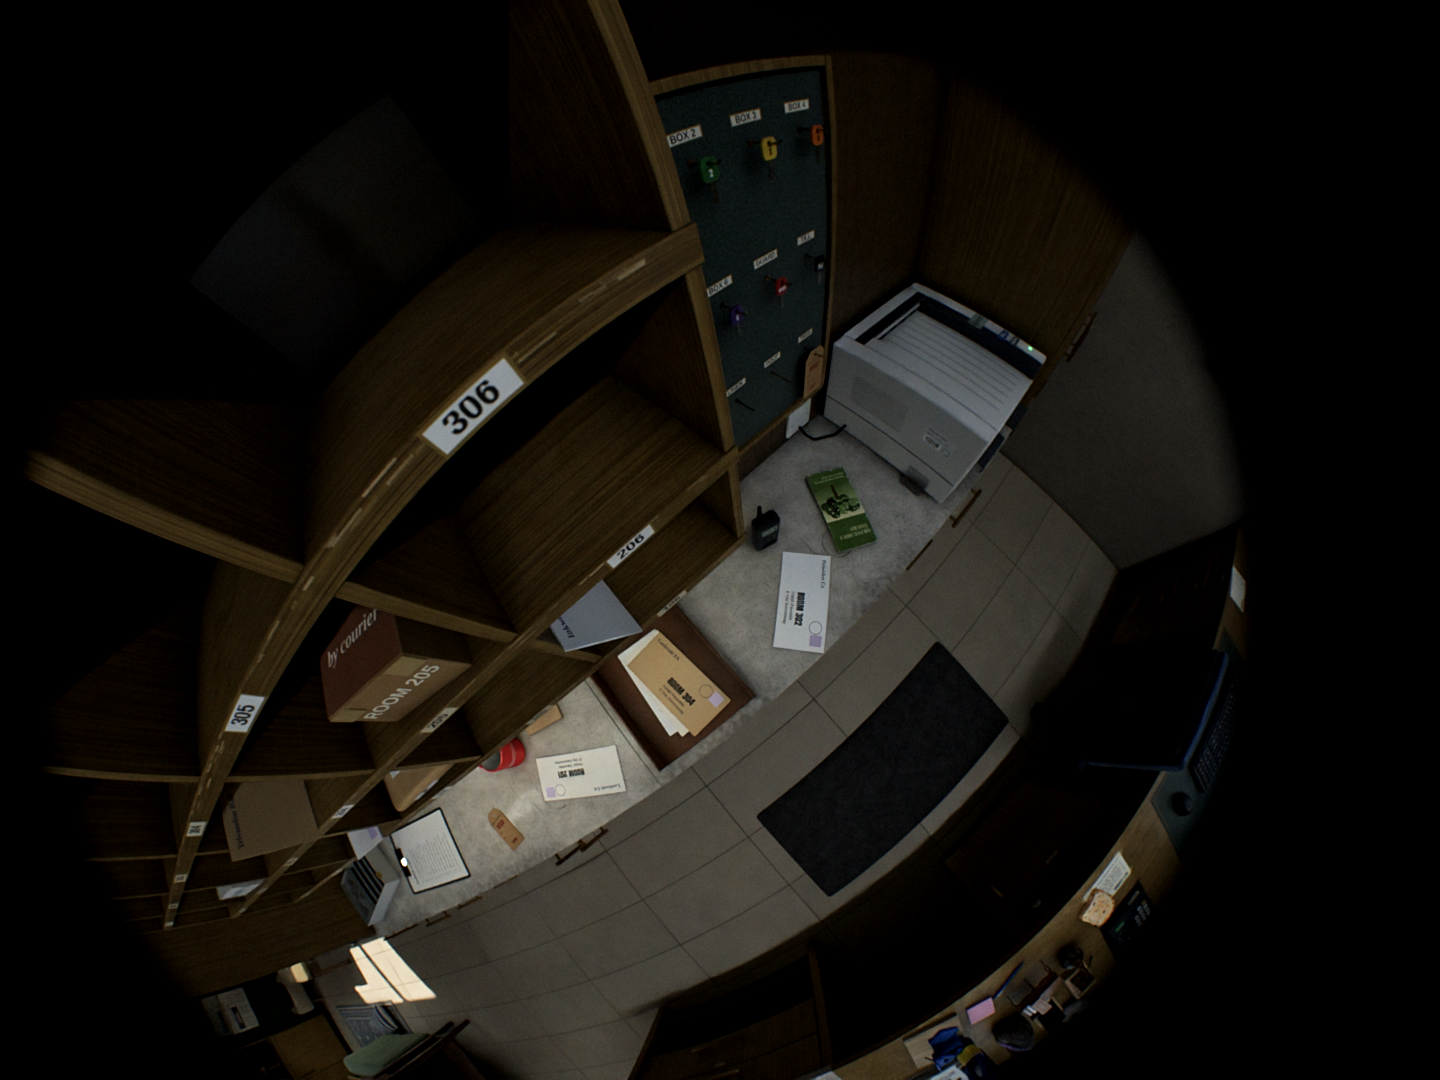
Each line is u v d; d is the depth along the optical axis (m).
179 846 0.136
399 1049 0.959
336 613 0.242
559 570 0.265
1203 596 0.403
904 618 1.394
